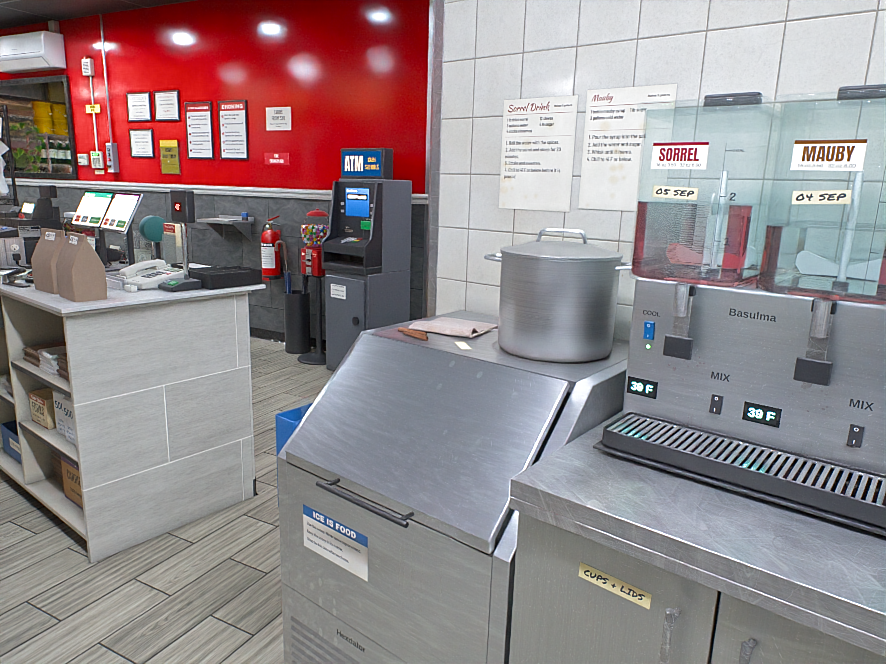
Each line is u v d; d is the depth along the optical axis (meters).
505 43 1.651
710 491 0.955
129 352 2.218
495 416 1.206
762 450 1.016
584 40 1.517
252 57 4.954
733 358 1.042
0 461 2.776
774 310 0.992
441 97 1.802
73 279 2.087
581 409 1.166
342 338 4.426
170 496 2.434
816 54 1.231
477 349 1.423
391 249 4.324
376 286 4.270
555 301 1.294
